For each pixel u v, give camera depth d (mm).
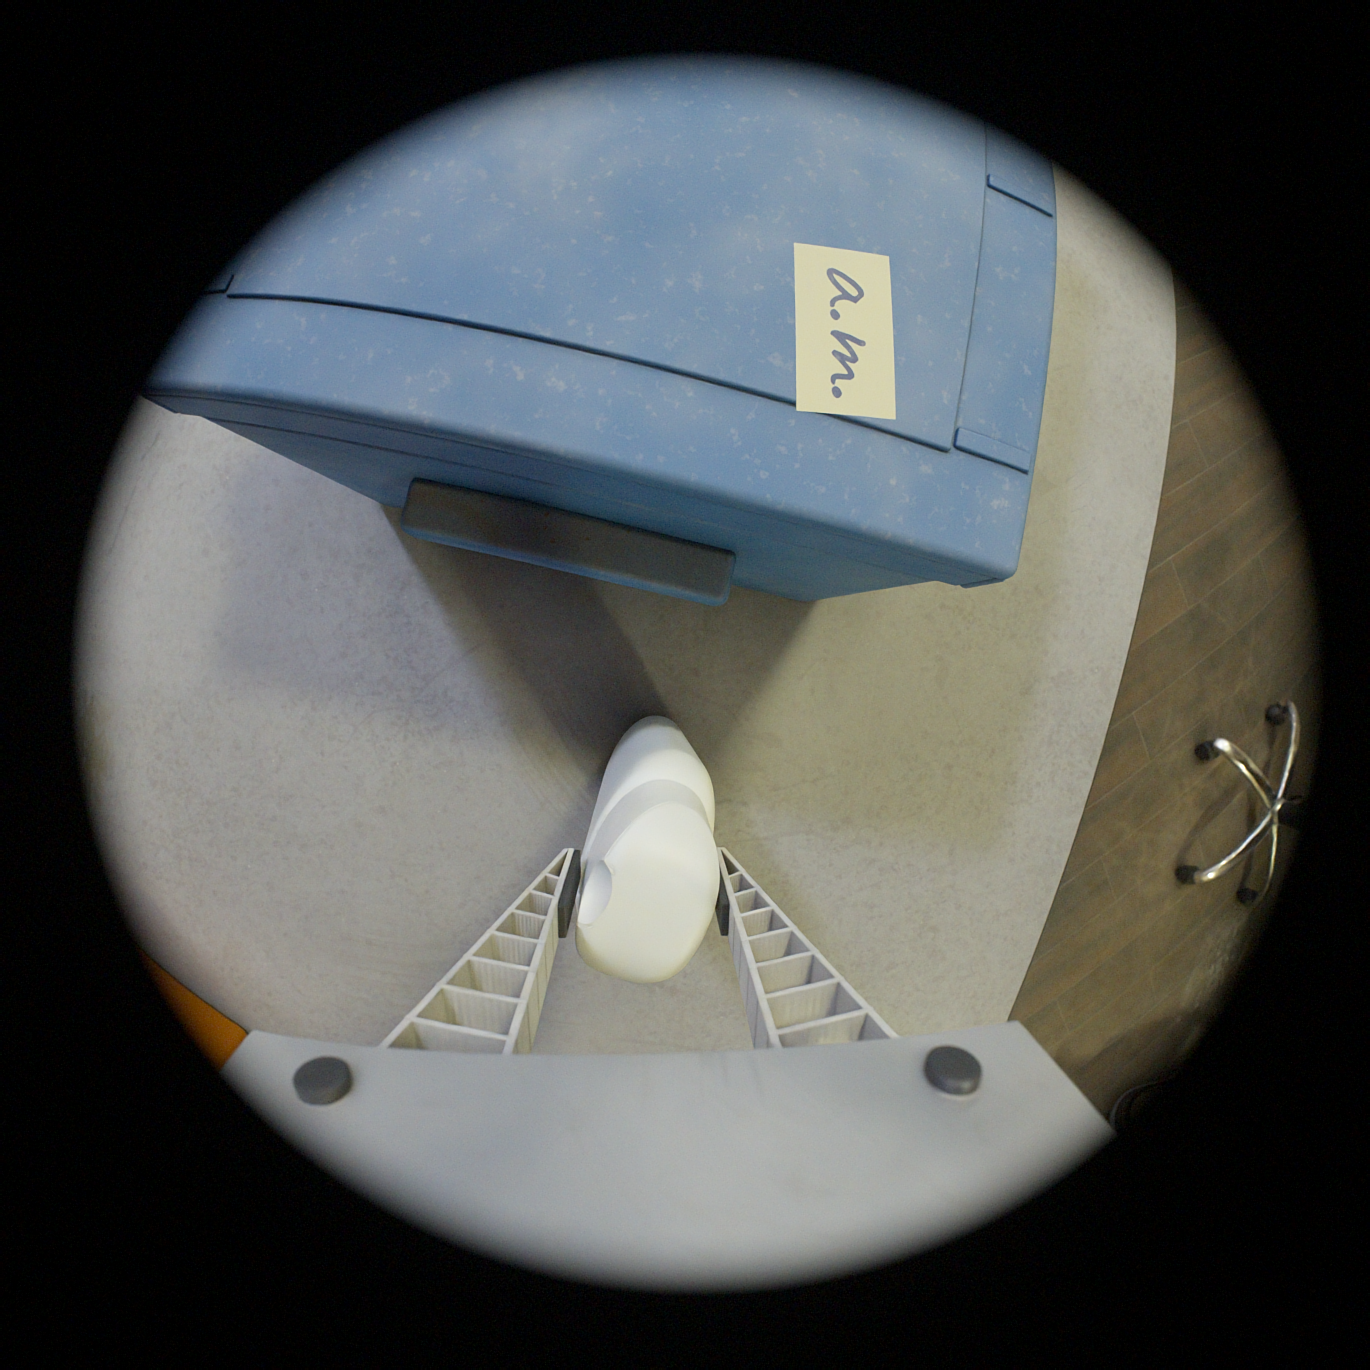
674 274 135
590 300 133
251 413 138
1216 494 1301
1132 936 1324
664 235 134
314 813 285
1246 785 1354
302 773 283
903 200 141
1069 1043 1319
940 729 323
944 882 328
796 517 144
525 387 134
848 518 144
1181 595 1295
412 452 154
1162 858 1323
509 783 296
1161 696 1299
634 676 302
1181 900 1341
